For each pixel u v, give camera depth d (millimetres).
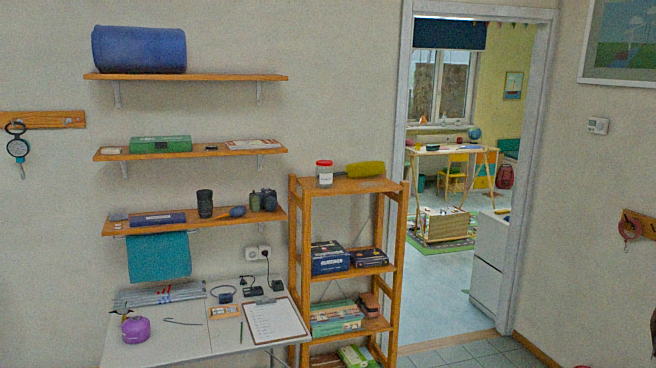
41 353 2145
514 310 3052
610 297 2365
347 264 2227
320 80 2231
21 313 2070
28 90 1854
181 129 2083
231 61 2076
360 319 2335
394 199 2284
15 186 1929
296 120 2245
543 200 2757
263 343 1806
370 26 2241
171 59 1814
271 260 2399
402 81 2358
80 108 1931
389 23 2267
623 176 2255
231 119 2143
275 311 2031
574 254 2565
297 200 2169
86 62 1894
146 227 1941
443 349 2935
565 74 2547
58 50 1852
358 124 2355
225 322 1948
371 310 2426
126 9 1890
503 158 6919
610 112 2300
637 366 2247
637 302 2226
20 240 1990
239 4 2024
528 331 2946
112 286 2169
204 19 1995
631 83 2163
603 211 2373
